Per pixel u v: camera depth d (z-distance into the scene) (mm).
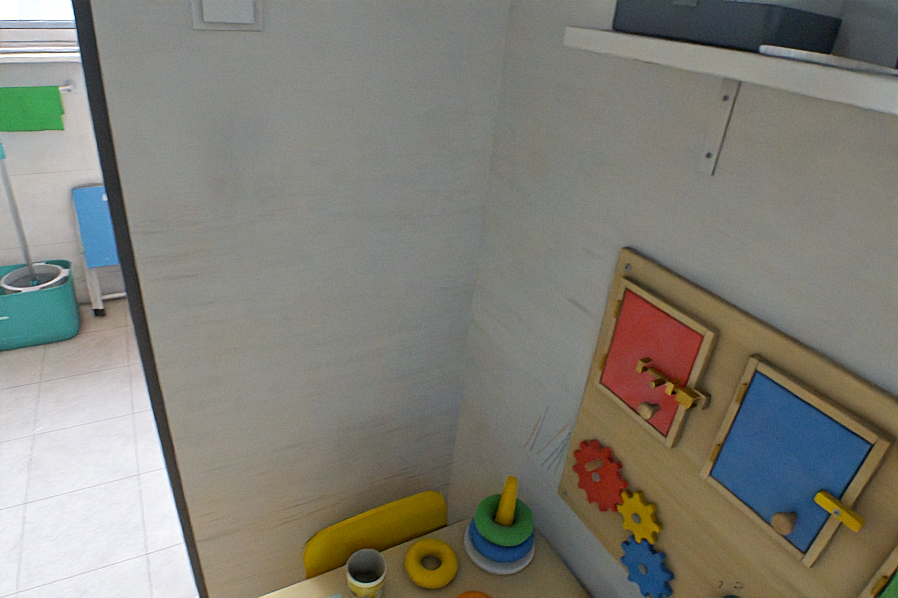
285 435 1032
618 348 730
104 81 644
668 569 726
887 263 458
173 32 655
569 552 949
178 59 671
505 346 1022
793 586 566
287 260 870
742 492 595
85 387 1939
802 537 539
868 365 484
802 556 541
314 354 978
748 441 579
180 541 1445
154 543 1430
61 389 1917
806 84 343
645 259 682
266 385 960
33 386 1915
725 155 576
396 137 861
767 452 561
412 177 907
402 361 1085
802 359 524
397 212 924
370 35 769
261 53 713
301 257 879
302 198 834
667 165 644
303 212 845
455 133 907
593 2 697
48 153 2095
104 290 2440
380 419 1131
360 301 972
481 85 888
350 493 1193
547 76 799
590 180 760
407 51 805
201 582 1161
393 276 981
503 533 895
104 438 1737
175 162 725
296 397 1003
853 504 495
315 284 914
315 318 944
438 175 929
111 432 1763
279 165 794
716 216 599
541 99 819
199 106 708
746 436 580
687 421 661
